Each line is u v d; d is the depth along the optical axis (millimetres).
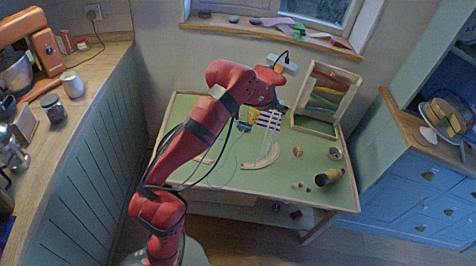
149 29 967
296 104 1127
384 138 974
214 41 992
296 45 914
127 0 817
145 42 1039
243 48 999
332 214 1137
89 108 801
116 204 1333
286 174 1078
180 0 814
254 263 1496
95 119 898
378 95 992
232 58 1066
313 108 1118
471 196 888
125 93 1139
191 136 426
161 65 1168
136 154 1526
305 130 1170
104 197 1155
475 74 621
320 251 1514
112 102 1020
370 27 711
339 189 1047
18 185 665
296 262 1490
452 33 461
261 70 500
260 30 889
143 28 963
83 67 920
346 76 903
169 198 464
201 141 432
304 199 1025
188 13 950
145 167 1797
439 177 876
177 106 1270
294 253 1514
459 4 383
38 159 702
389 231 1484
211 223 1604
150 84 1301
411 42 676
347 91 946
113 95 1011
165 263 648
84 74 893
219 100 399
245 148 1139
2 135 550
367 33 742
